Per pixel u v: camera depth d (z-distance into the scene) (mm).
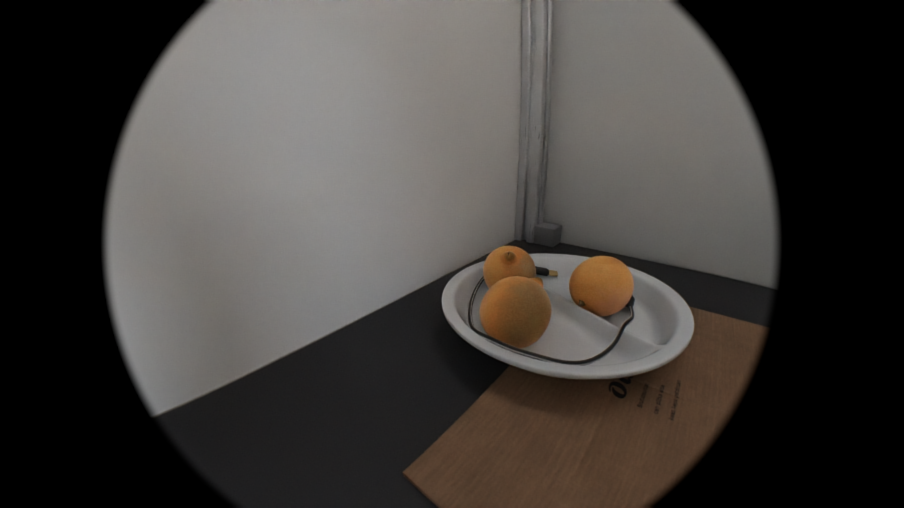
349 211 301
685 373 226
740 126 333
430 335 305
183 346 207
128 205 165
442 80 359
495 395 224
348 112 277
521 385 232
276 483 158
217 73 190
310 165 261
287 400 224
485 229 503
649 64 392
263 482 158
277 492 153
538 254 422
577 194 523
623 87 426
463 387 238
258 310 250
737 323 280
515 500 148
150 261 182
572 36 451
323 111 258
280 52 219
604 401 210
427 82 342
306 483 161
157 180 177
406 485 162
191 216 199
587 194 511
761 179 330
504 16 425
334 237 294
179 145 183
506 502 147
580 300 291
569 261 402
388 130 316
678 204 419
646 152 431
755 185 339
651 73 394
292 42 224
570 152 511
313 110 251
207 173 201
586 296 284
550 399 216
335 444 189
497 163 489
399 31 297
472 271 382
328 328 309
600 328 266
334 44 250
